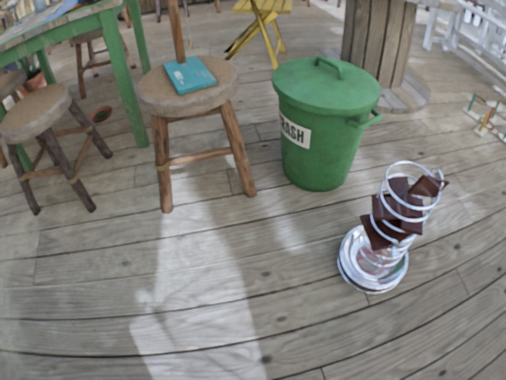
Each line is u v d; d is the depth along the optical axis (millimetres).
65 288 917
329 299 882
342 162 1053
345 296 883
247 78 1820
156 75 958
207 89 863
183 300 903
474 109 1605
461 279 860
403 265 895
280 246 1025
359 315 834
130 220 1124
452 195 1124
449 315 778
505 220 998
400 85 1662
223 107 922
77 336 796
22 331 775
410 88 1657
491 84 1913
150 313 874
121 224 1112
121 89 1160
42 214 1155
